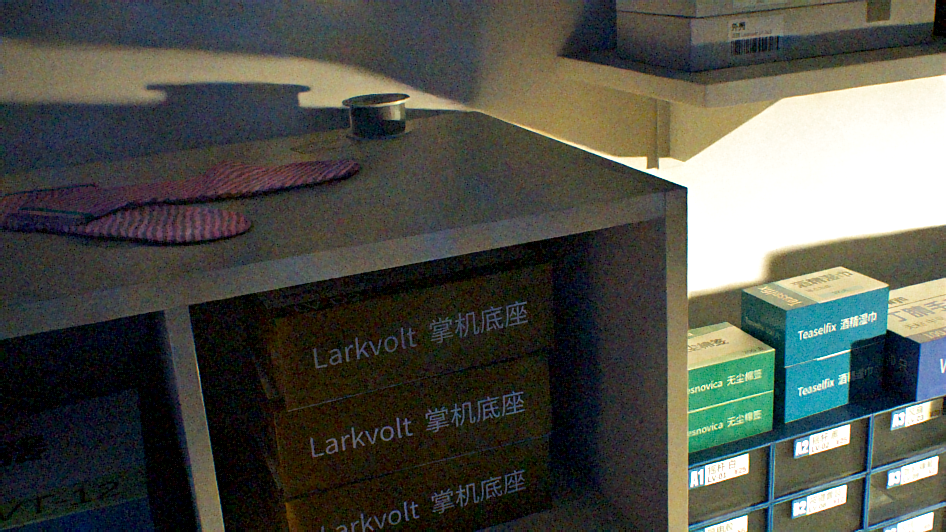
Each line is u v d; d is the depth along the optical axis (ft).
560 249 2.464
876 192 3.652
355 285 2.178
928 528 3.330
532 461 2.364
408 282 2.175
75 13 2.511
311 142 2.665
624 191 1.980
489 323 2.223
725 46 2.522
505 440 2.306
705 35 2.494
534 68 3.017
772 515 3.035
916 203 3.739
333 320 2.069
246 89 2.716
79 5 2.510
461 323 2.194
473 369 2.228
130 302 1.633
